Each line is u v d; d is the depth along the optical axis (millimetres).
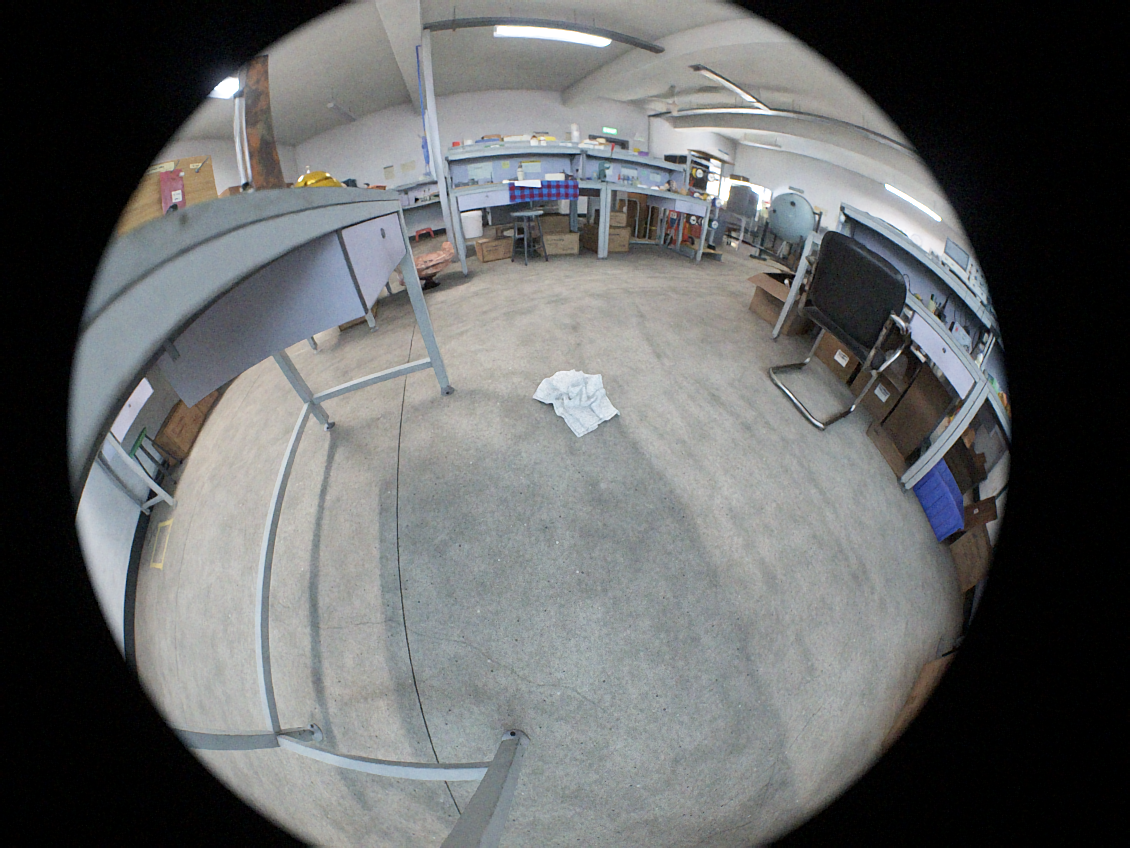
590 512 714
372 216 325
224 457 890
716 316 1507
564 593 579
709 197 2146
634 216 2745
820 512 609
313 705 318
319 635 464
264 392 1248
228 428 1051
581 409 950
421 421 967
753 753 203
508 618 544
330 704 337
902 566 337
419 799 193
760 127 1670
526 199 1707
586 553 641
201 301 55
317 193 149
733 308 1632
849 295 512
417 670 448
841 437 802
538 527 694
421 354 1279
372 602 551
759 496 690
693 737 296
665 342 1261
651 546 638
